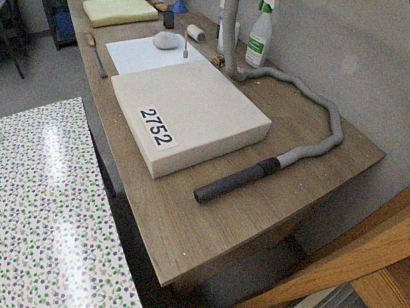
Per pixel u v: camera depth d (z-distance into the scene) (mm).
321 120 708
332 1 642
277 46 917
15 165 634
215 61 827
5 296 405
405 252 208
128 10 1124
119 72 789
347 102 724
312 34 753
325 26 698
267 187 520
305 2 728
